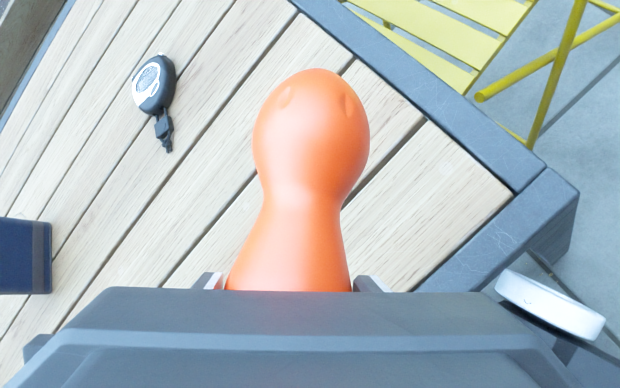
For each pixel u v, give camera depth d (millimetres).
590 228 850
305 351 75
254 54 445
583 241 854
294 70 412
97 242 548
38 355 75
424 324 82
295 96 158
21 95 776
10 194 727
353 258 346
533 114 947
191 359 72
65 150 638
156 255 480
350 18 385
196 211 455
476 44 587
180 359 71
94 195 573
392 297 96
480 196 299
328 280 142
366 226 344
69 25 707
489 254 289
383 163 354
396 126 344
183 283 448
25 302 643
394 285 323
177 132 493
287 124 155
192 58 506
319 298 94
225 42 473
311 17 414
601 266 829
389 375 69
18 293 554
